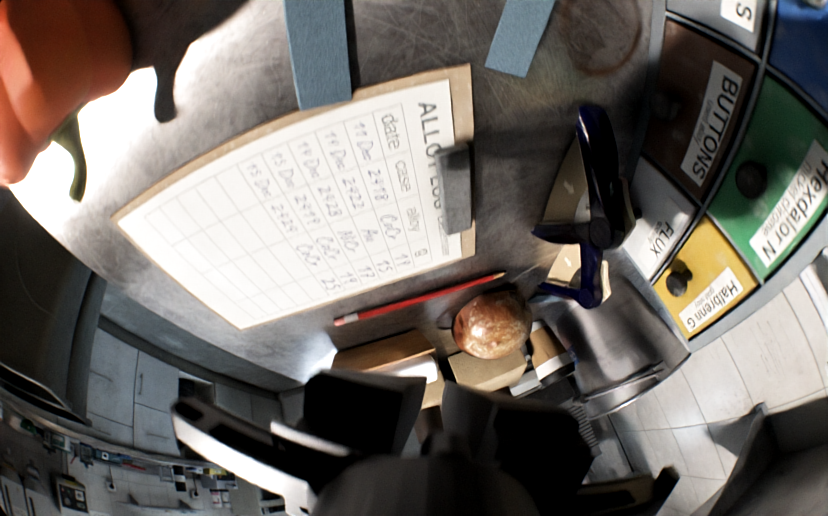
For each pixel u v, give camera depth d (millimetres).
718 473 323
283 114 117
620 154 210
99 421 735
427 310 308
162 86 80
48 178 63
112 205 103
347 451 62
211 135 109
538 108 157
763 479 136
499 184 198
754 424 222
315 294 222
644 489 57
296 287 208
